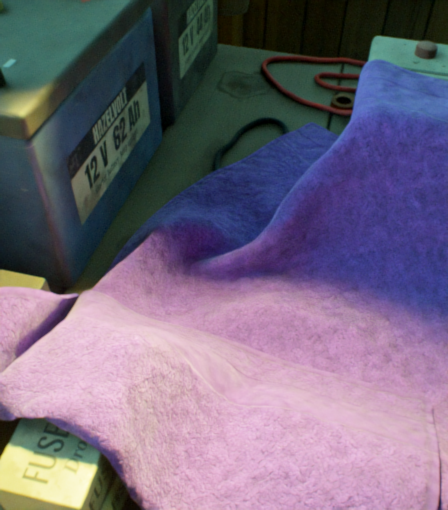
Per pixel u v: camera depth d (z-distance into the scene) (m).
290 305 0.469
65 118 0.428
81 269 0.510
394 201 0.493
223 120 0.703
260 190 0.589
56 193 0.437
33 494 0.295
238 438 0.363
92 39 0.449
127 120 0.547
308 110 0.722
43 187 0.417
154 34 0.610
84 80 0.449
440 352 0.449
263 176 0.606
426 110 0.477
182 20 0.641
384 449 0.348
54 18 0.476
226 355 0.428
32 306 0.376
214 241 0.522
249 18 1.929
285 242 0.493
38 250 0.471
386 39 0.587
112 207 0.554
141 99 0.572
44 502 0.294
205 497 0.338
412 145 0.473
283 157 0.632
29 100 0.381
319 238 0.504
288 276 0.503
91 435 0.306
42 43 0.442
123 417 0.320
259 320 0.458
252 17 1.923
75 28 0.463
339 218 0.502
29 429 0.320
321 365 0.442
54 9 0.489
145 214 0.576
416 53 0.559
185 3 0.642
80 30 0.460
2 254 0.491
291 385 0.412
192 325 0.462
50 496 0.294
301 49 1.980
